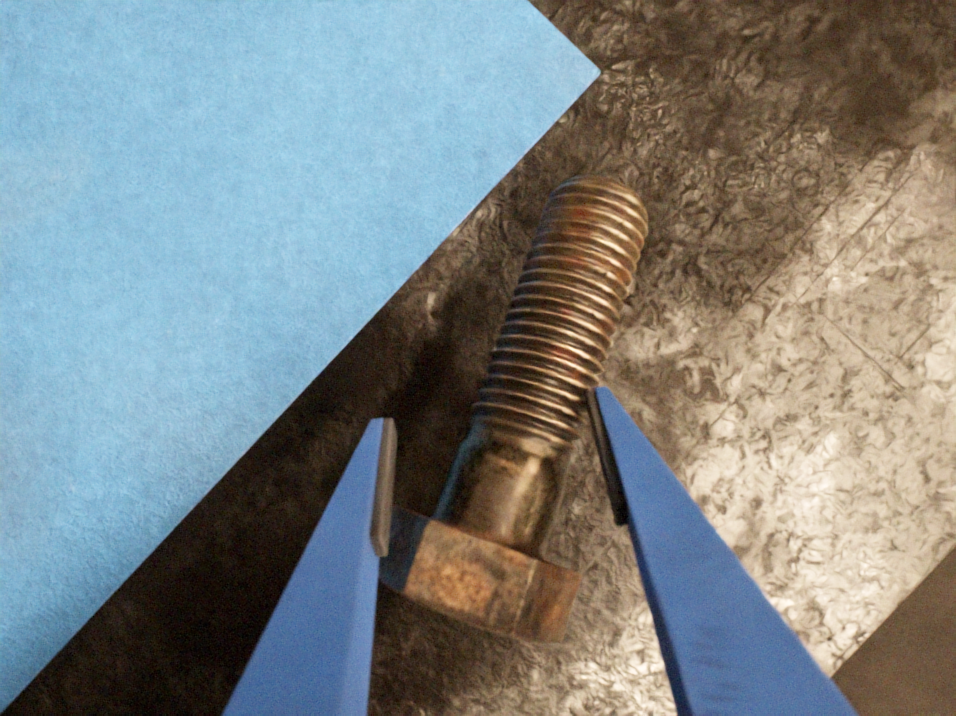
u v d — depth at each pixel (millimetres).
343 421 206
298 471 208
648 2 194
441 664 209
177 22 198
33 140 203
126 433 207
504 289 201
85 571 210
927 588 1086
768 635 94
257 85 198
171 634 214
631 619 205
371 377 205
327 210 199
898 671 1096
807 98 193
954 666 1091
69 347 206
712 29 193
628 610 204
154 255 203
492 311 202
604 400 143
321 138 198
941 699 1095
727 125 194
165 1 198
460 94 194
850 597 200
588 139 197
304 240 200
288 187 199
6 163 204
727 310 197
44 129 202
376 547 124
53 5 200
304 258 200
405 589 129
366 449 141
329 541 121
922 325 194
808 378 197
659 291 198
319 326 201
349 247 199
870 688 1101
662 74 195
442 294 202
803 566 201
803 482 199
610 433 134
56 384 207
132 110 200
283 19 196
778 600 202
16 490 210
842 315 196
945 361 195
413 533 136
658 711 206
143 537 208
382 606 209
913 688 1097
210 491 210
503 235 200
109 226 203
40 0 200
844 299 195
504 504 138
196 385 204
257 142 199
